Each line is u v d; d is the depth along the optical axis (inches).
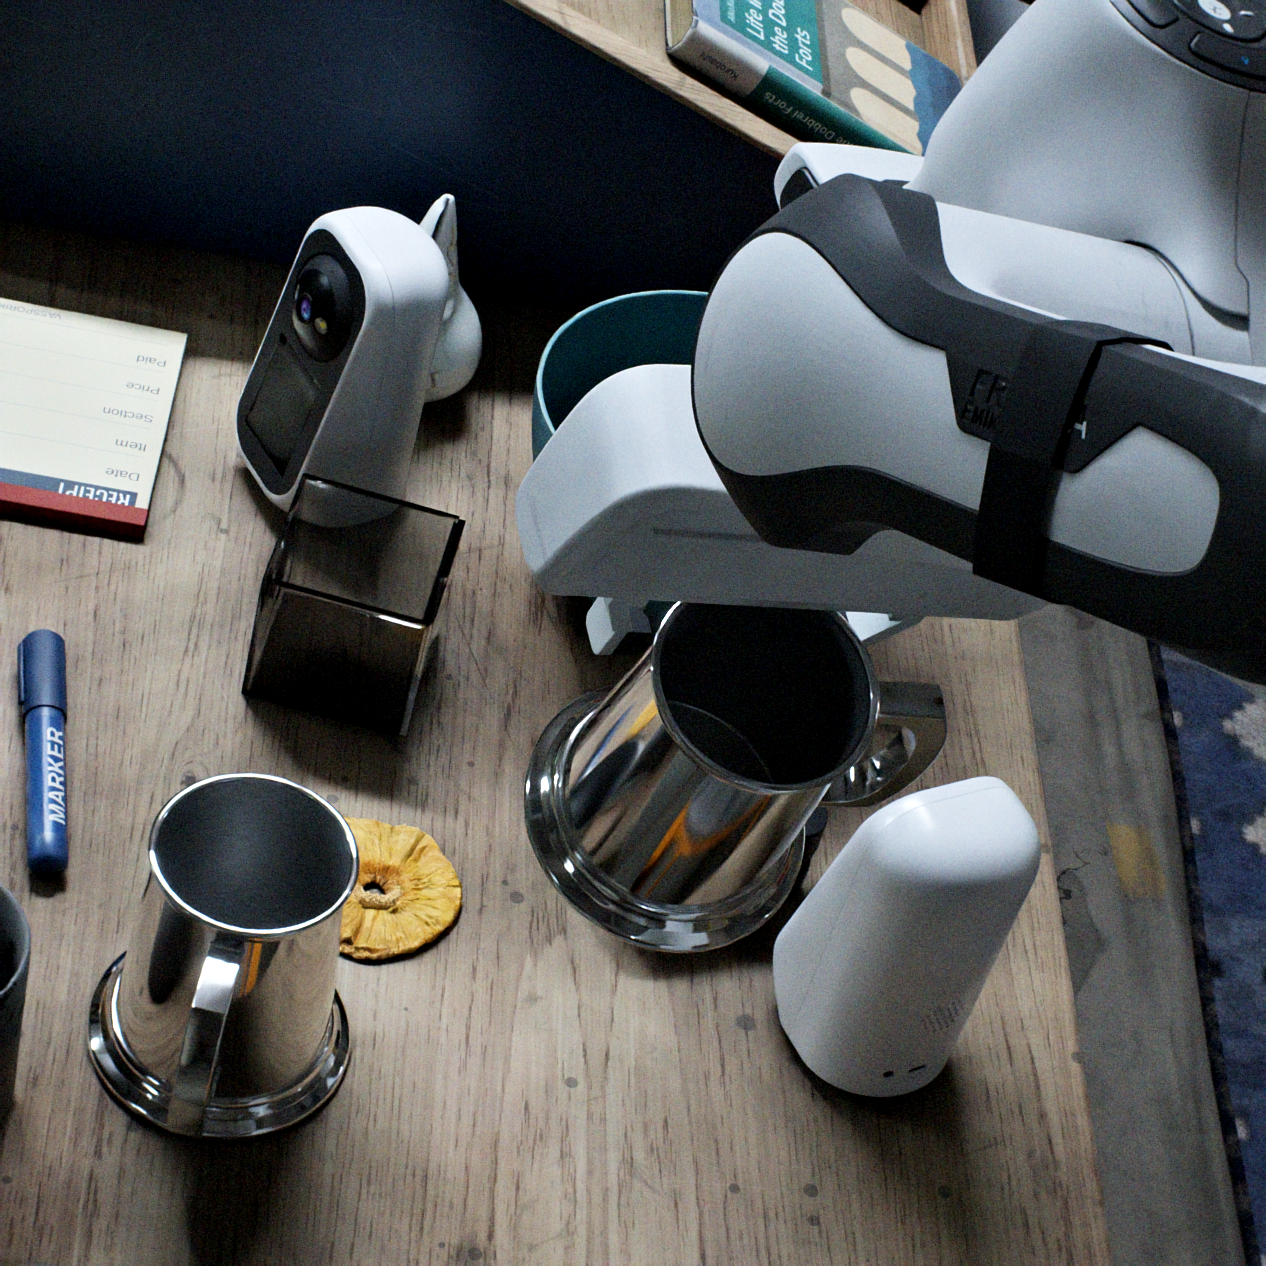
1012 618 41.65
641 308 58.47
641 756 40.87
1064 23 32.50
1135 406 26.10
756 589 39.40
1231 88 31.73
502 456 61.21
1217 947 100.36
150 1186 47.25
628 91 60.94
